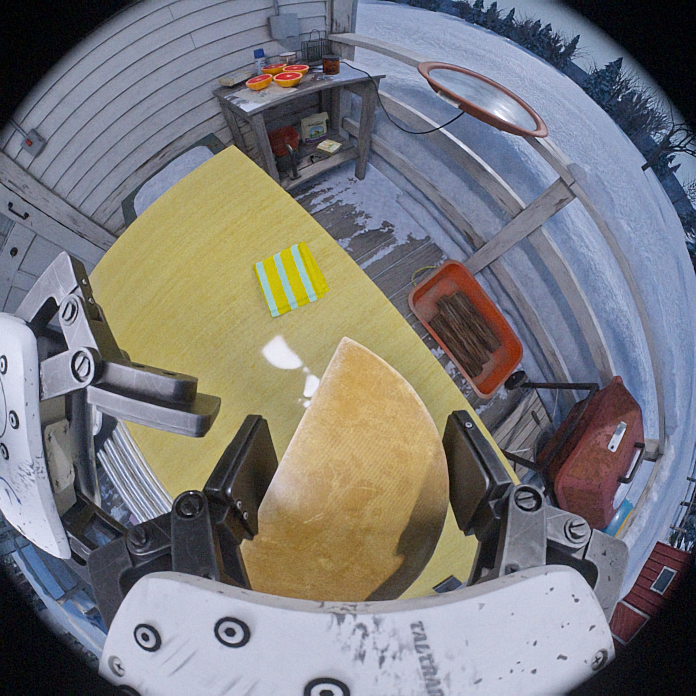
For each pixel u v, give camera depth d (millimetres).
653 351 359
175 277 416
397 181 1300
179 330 406
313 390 407
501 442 985
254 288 421
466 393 1223
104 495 1013
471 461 64
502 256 1082
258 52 413
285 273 421
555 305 977
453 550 382
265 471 82
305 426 83
